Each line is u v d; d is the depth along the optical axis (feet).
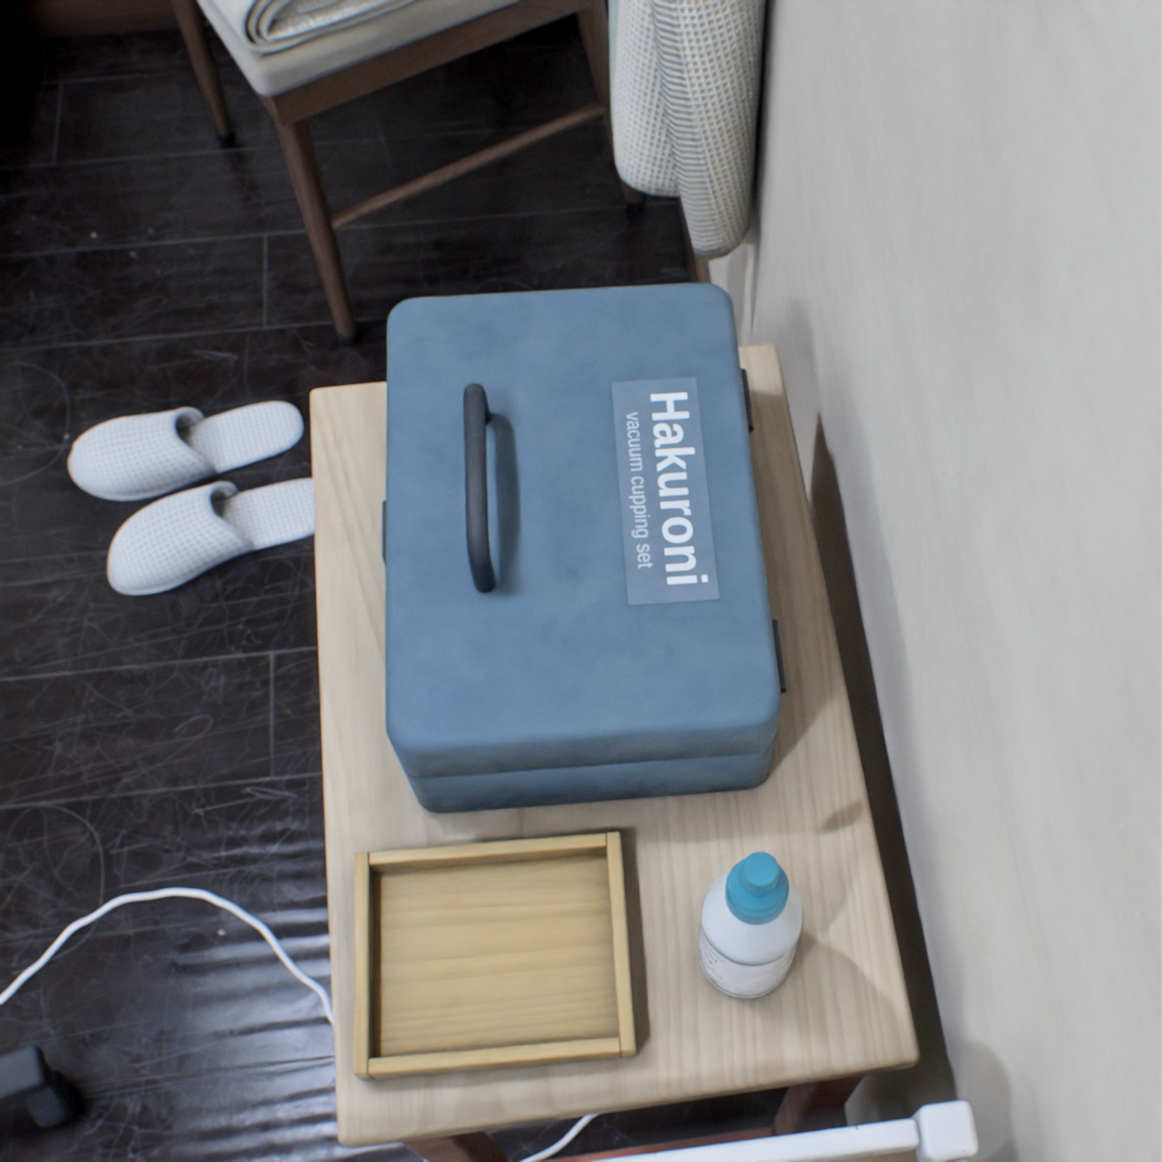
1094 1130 1.957
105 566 5.539
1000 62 1.877
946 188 2.202
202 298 6.098
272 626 5.459
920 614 2.692
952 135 2.138
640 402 2.834
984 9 1.919
